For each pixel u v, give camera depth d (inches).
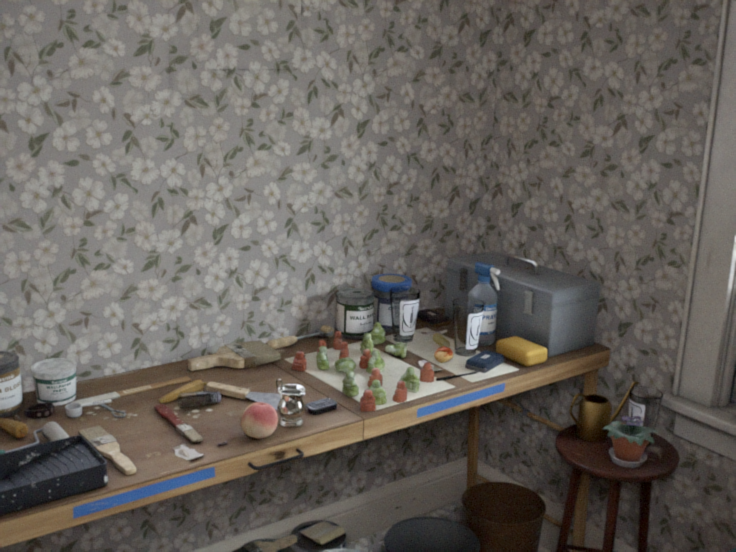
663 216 93.90
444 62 105.44
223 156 90.86
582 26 99.05
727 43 84.31
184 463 70.22
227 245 93.65
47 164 80.27
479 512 109.24
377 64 99.67
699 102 88.50
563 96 102.73
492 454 121.57
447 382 88.37
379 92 100.77
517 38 107.27
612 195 99.00
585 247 103.22
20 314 82.06
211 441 74.14
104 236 85.21
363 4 96.62
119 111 83.14
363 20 97.12
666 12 90.08
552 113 104.46
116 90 82.48
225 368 90.15
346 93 98.10
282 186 96.00
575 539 107.46
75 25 78.78
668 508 98.51
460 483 124.41
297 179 96.94
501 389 89.93
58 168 80.97
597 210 101.03
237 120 90.83
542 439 113.29
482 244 116.69
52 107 79.31
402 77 102.22
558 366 94.70
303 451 76.15
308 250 100.10
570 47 100.87
